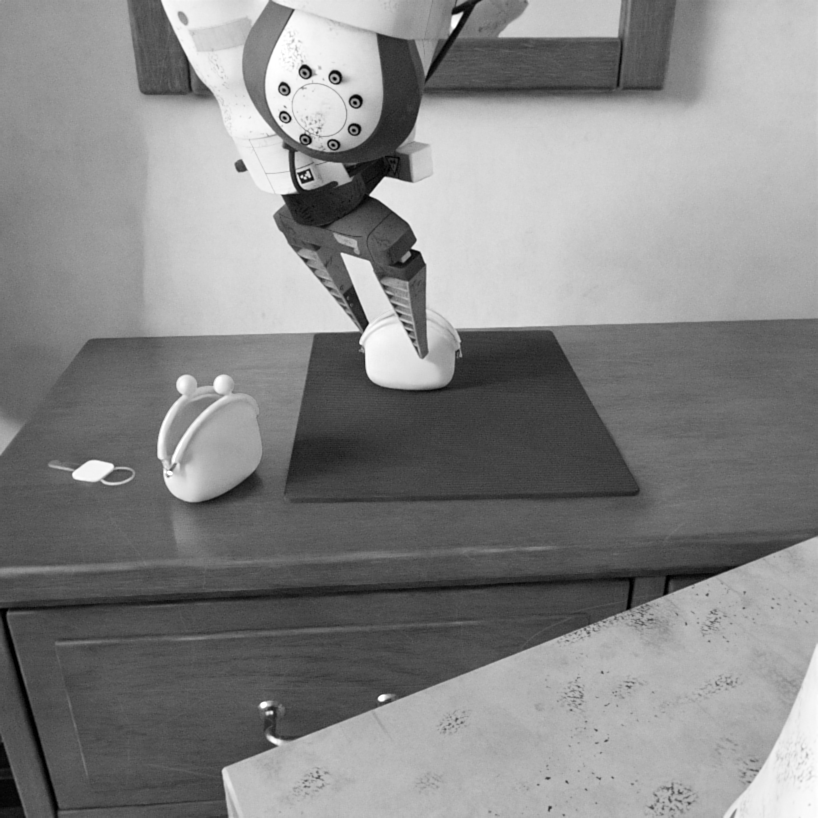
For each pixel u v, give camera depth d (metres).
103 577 0.530
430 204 0.874
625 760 0.365
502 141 0.852
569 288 0.928
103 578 0.531
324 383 0.775
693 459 0.652
